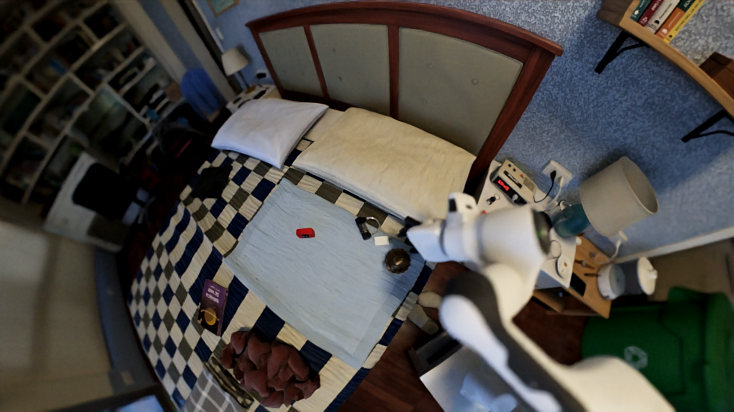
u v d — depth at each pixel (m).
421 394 0.808
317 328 0.571
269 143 0.811
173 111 2.149
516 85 0.406
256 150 0.836
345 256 0.678
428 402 0.774
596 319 0.617
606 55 0.149
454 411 0.464
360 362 0.516
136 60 1.190
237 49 1.074
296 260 0.694
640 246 0.311
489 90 0.490
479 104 0.561
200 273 0.722
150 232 1.648
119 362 0.681
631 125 0.191
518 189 0.589
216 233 0.796
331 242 0.706
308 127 0.923
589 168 0.397
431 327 0.978
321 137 0.773
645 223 0.263
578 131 0.358
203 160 1.945
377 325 0.566
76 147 0.833
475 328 0.169
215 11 0.726
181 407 0.428
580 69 0.231
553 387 0.079
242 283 0.677
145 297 0.698
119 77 1.114
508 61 0.365
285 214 0.779
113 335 0.813
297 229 0.697
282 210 0.789
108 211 1.076
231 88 2.160
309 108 0.913
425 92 0.685
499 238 0.216
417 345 0.958
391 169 0.631
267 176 0.884
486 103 0.539
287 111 0.901
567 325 0.745
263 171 0.903
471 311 0.177
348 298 0.617
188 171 1.930
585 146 0.366
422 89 0.681
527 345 0.125
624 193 0.223
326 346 0.553
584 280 0.498
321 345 0.556
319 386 0.480
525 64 0.332
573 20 0.157
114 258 1.487
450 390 0.513
